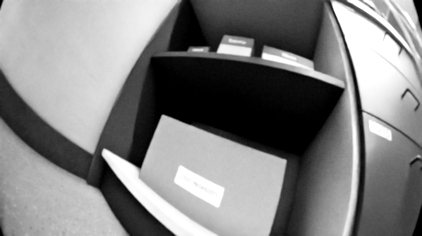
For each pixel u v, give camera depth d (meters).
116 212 0.300
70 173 0.265
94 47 0.304
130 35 0.413
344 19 0.233
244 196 0.265
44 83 0.172
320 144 0.338
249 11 0.536
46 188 0.126
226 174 0.293
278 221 0.489
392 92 0.105
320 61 0.409
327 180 0.239
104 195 0.336
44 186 0.123
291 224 0.414
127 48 0.416
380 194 0.079
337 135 0.231
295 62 0.363
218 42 0.764
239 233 0.238
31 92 0.132
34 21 0.091
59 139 0.229
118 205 0.307
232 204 0.265
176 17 0.556
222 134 0.741
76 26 0.229
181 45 0.628
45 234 0.060
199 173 0.311
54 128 0.215
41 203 0.089
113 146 0.399
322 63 0.385
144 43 0.477
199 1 0.596
